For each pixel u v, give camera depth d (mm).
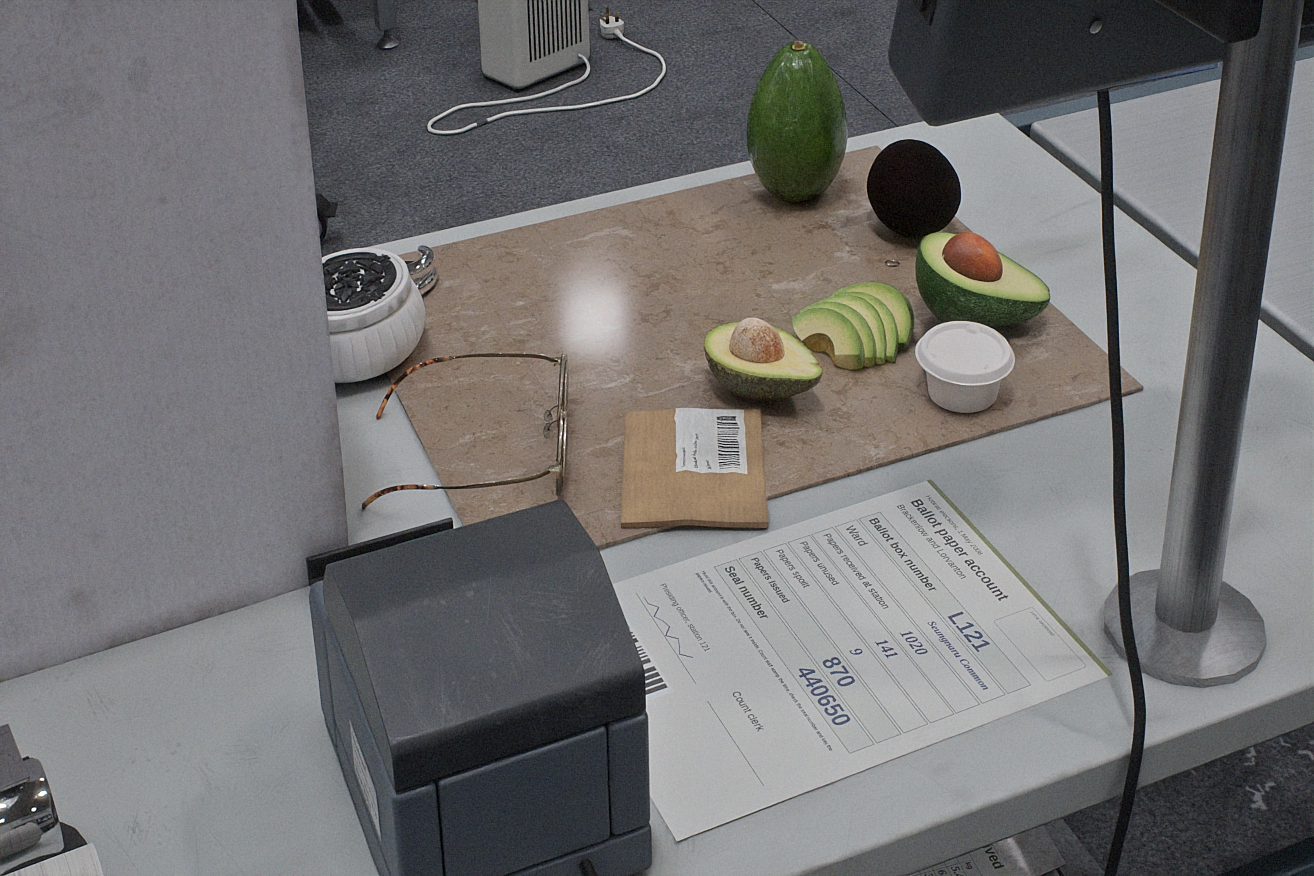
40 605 1139
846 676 1138
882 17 3988
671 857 1023
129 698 1135
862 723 1104
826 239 1574
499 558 989
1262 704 1114
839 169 1618
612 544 1246
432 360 1379
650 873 1014
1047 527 1254
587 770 962
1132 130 1736
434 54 3876
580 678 945
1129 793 1083
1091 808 2119
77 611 1151
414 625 950
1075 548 1235
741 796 1057
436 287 1522
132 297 1085
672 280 1524
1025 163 1689
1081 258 1547
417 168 3454
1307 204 1613
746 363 1356
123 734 1110
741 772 1073
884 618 1181
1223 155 1017
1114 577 1210
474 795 939
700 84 3730
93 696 1137
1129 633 1075
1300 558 1222
